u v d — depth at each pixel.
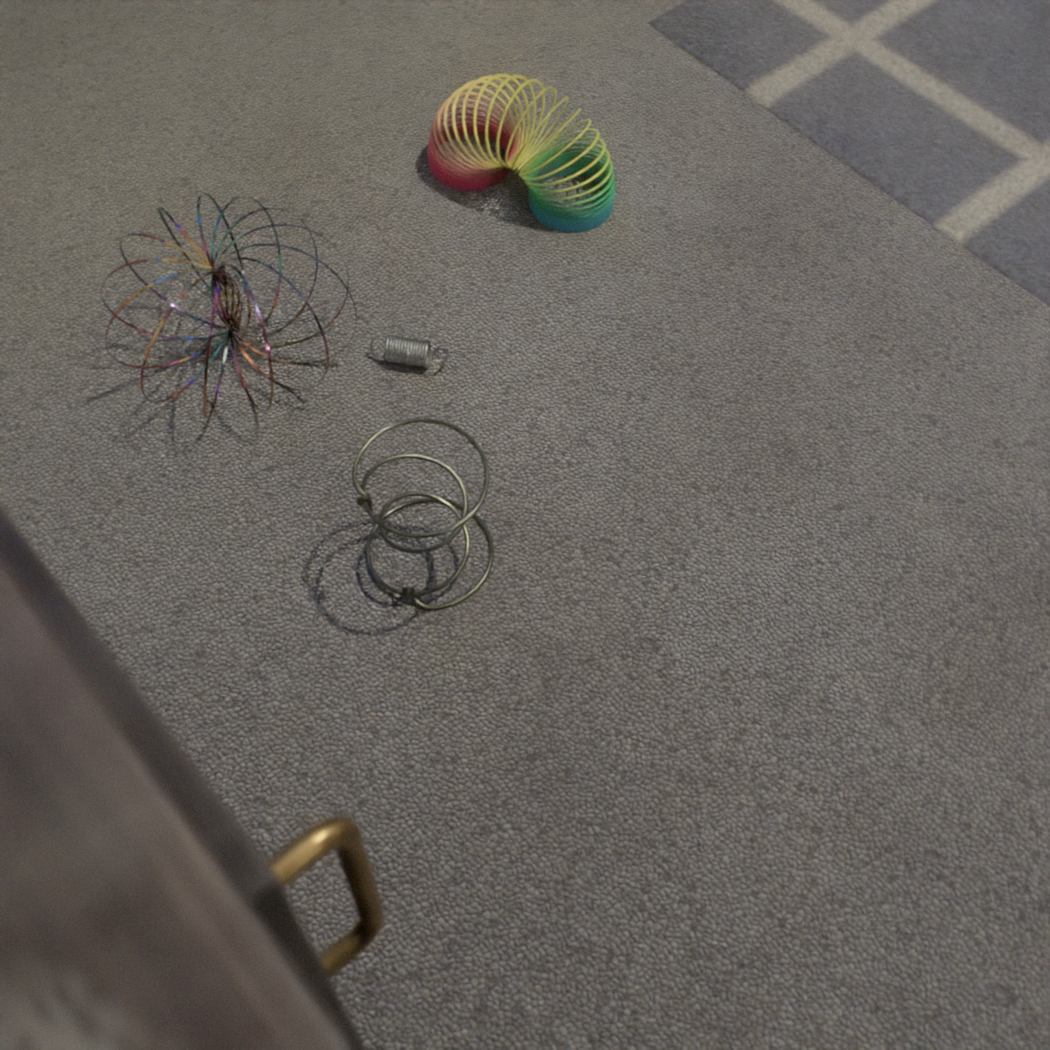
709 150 1.113
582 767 0.790
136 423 0.938
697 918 0.739
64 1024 0.231
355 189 1.081
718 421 0.945
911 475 0.919
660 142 1.119
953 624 0.850
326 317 0.999
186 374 0.965
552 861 0.757
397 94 1.151
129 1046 0.229
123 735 0.264
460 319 0.999
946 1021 0.708
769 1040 0.702
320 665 0.828
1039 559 0.880
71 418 0.940
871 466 0.923
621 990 0.716
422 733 0.802
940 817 0.775
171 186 1.080
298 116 1.133
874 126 1.125
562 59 1.182
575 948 0.729
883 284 1.025
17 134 1.116
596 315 1.003
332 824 0.395
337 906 0.741
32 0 1.224
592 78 1.167
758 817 0.773
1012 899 0.747
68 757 0.260
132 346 0.980
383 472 0.915
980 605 0.859
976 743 0.802
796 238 1.053
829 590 0.864
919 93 1.151
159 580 0.863
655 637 0.842
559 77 1.167
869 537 0.888
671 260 1.038
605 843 0.763
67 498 0.900
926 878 0.754
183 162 1.097
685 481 0.914
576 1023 0.706
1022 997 0.716
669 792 0.782
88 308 1.001
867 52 1.184
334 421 0.941
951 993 0.717
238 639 0.838
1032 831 0.770
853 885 0.751
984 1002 0.714
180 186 1.081
